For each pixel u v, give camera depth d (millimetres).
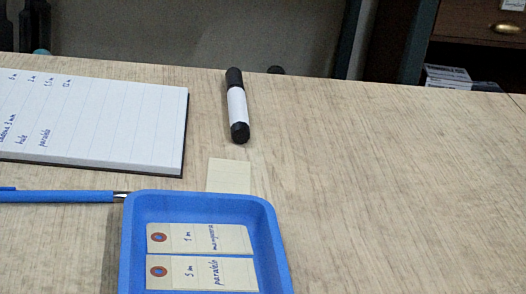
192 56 2518
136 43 2476
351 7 2426
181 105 707
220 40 2503
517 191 671
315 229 577
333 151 688
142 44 2480
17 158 600
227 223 559
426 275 546
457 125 772
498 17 2091
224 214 560
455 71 2292
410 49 1856
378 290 524
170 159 620
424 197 640
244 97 728
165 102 708
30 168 596
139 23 2446
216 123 704
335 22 2519
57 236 527
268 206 554
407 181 659
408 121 764
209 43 2504
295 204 603
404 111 784
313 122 733
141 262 507
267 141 687
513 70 2589
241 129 667
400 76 1907
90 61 784
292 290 475
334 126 732
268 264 516
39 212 548
